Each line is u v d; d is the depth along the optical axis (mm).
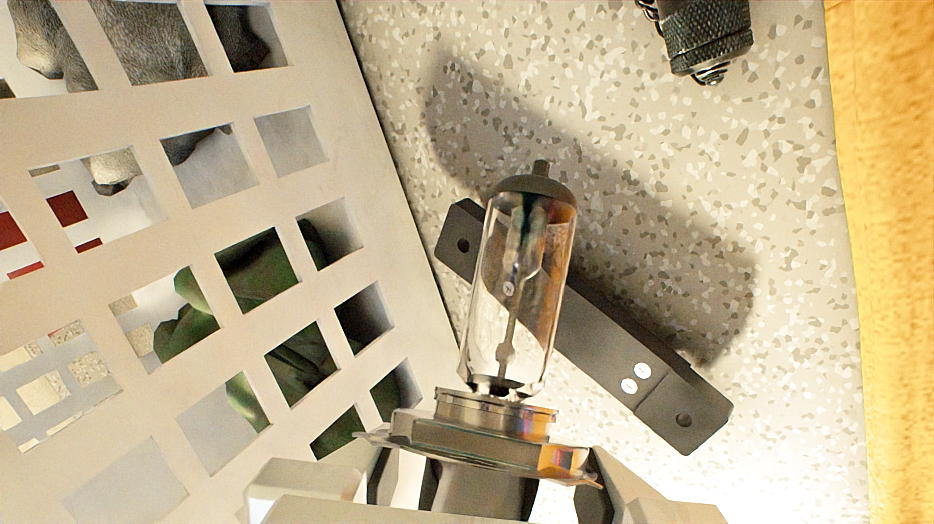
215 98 150
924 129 110
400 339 226
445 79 188
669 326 194
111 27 196
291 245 177
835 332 159
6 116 109
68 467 120
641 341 184
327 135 189
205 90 148
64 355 354
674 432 195
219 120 152
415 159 216
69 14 118
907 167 115
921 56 105
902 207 119
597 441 247
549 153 182
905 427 145
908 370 137
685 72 124
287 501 70
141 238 134
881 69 108
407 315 229
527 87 173
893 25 104
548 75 166
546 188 94
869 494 174
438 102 195
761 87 135
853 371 162
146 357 391
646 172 167
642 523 82
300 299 181
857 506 186
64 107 117
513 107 180
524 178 95
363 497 97
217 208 153
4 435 109
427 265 241
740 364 185
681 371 183
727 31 115
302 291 182
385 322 281
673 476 232
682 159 158
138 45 201
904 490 155
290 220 176
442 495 98
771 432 192
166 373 142
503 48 169
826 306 156
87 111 122
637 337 185
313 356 253
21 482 112
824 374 168
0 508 108
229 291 158
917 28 103
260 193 166
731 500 220
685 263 177
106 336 128
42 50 258
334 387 195
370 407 211
